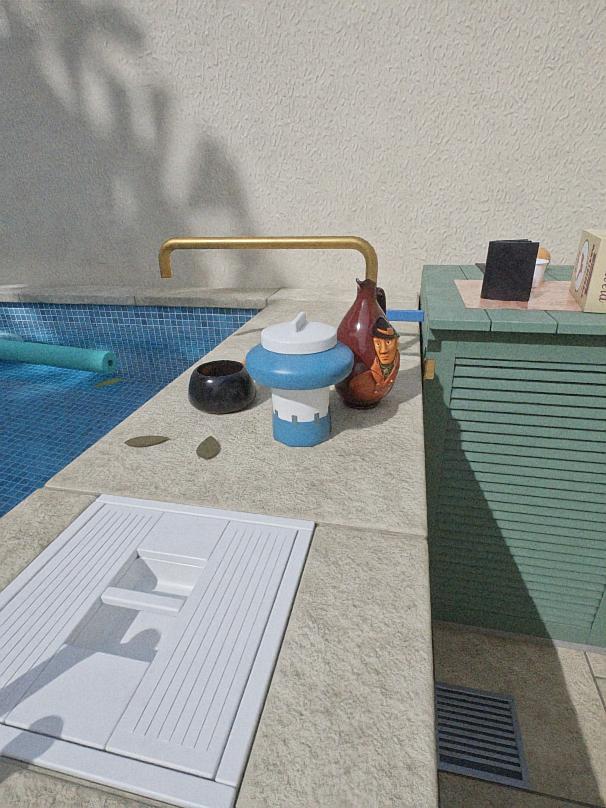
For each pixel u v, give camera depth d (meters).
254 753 0.296
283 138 1.529
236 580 0.427
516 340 0.913
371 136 1.469
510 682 1.159
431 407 1.013
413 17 1.321
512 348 0.921
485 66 1.330
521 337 0.909
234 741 0.302
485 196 1.467
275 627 0.380
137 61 1.531
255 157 1.573
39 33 1.563
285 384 0.574
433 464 1.072
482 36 1.304
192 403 0.753
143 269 1.842
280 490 0.555
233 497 0.545
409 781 0.279
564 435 0.975
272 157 1.561
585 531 1.065
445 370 0.971
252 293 1.653
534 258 0.971
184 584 0.474
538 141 1.376
